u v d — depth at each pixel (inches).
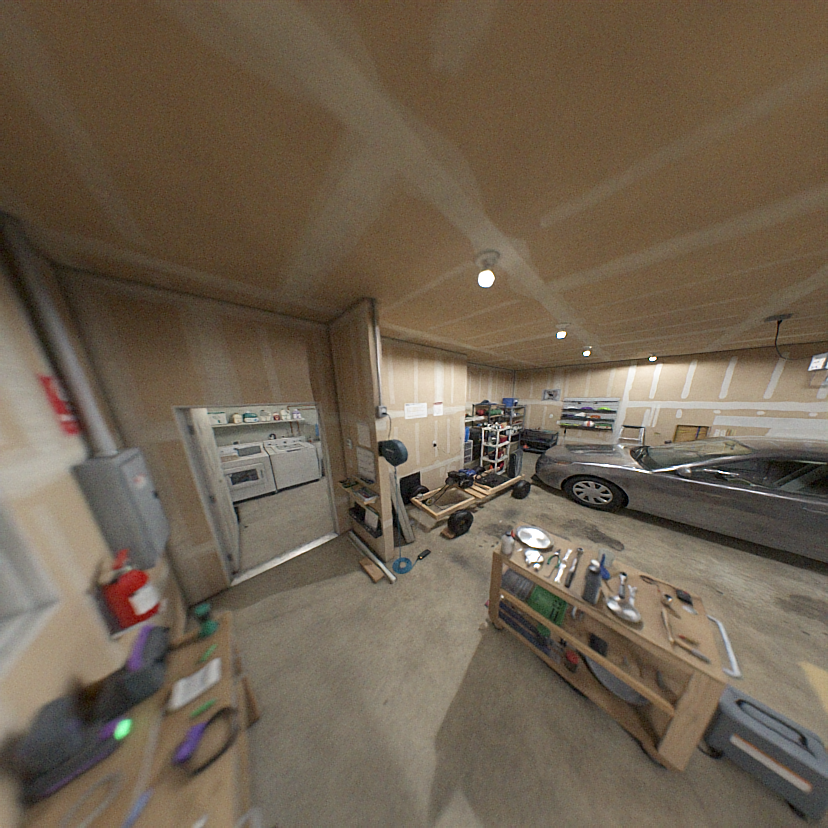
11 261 30.19
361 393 67.42
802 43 15.83
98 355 45.36
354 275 45.52
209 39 15.32
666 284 51.01
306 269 43.15
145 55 15.99
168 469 55.10
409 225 32.31
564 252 38.95
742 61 16.65
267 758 36.06
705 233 34.72
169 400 53.28
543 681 45.27
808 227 33.72
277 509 115.74
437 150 22.45
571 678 42.26
